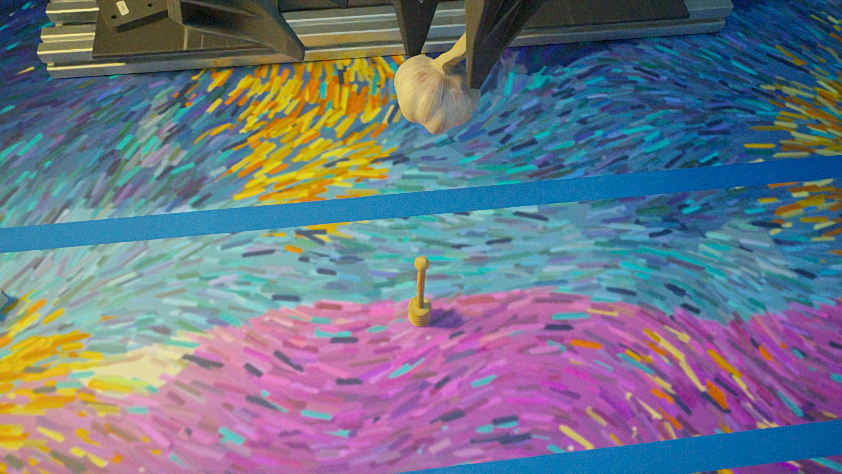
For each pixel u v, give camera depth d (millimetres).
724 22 839
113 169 727
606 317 655
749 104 795
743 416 610
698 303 665
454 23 792
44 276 662
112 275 664
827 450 597
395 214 707
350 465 580
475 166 741
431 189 724
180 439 588
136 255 676
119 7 767
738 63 827
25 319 639
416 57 459
